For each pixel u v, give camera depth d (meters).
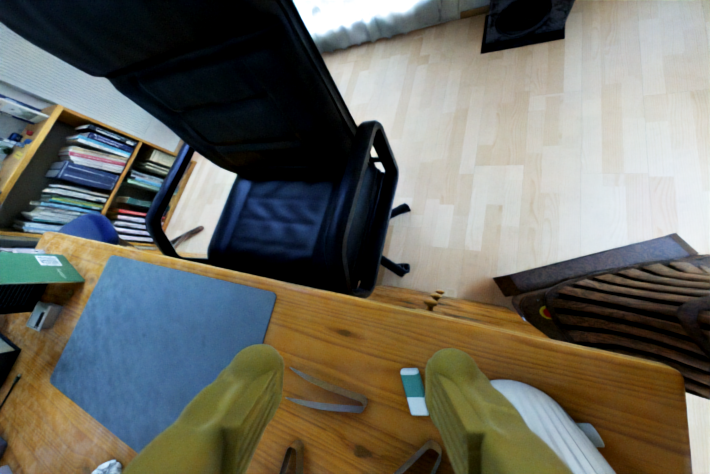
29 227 1.234
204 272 0.487
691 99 0.896
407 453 0.278
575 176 0.951
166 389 0.425
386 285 0.999
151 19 0.315
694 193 0.810
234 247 0.695
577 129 1.003
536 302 0.711
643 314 0.489
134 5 0.298
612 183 0.901
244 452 0.064
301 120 0.455
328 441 0.310
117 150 1.505
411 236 1.111
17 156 1.212
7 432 0.549
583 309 0.609
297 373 0.344
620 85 0.998
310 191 0.663
